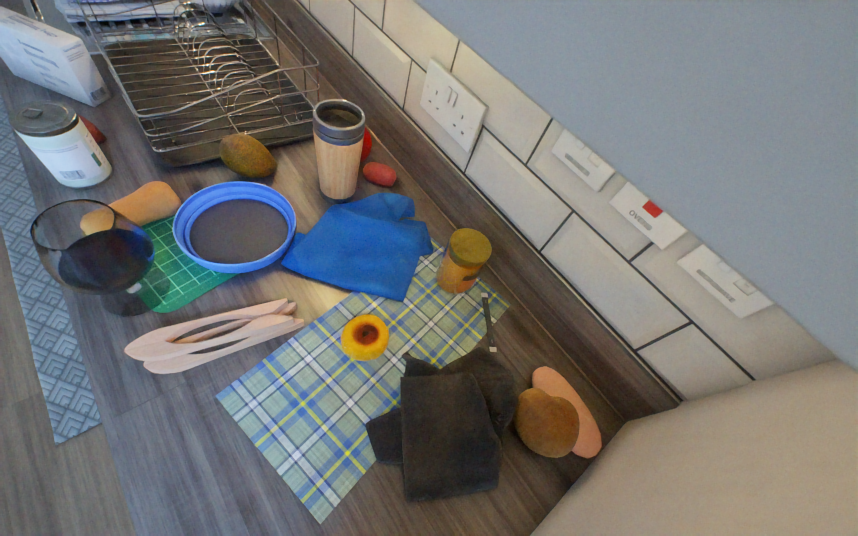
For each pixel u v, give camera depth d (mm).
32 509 1007
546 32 55
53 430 1106
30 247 1398
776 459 277
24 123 495
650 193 52
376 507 432
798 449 271
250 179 670
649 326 477
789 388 347
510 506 464
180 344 455
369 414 486
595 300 529
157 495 394
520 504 468
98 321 478
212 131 711
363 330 536
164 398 446
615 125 52
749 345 390
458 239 557
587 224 495
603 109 53
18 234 1415
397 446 460
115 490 1068
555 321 600
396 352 543
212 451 427
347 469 445
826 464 242
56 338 1246
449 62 570
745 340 391
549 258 569
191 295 522
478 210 641
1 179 1528
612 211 452
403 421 474
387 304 585
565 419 464
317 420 468
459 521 443
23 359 1198
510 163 552
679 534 278
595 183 446
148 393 445
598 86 52
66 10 791
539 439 468
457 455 457
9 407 1120
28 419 1114
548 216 535
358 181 730
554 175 498
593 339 550
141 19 877
